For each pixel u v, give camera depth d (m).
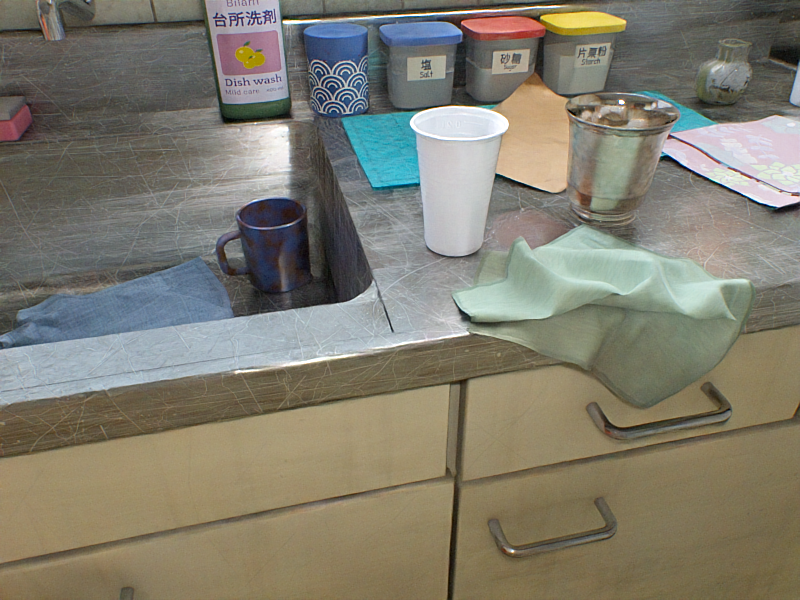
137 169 0.752
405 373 0.415
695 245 0.508
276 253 0.728
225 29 0.703
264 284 0.755
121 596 0.490
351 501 0.501
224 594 0.529
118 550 0.470
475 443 0.494
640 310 0.423
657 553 0.653
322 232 0.778
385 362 0.406
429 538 0.550
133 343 0.413
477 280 0.463
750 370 0.520
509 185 0.604
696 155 0.645
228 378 0.385
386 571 0.563
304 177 0.795
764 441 0.582
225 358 0.394
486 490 0.530
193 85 0.782
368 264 0.492
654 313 0.433
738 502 0.632
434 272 0.480
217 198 0.790
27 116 0.739
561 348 0.417
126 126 0.747
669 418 0.532
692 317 0.421
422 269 0.483
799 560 0.734
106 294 0.695
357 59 0.738
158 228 0.792
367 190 0.599
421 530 0.541
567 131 0.704
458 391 0.484
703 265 0.484
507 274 0.451
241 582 0.525
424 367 0.416
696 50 0.907
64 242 0.775
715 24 0.892
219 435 0.433
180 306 0.685
